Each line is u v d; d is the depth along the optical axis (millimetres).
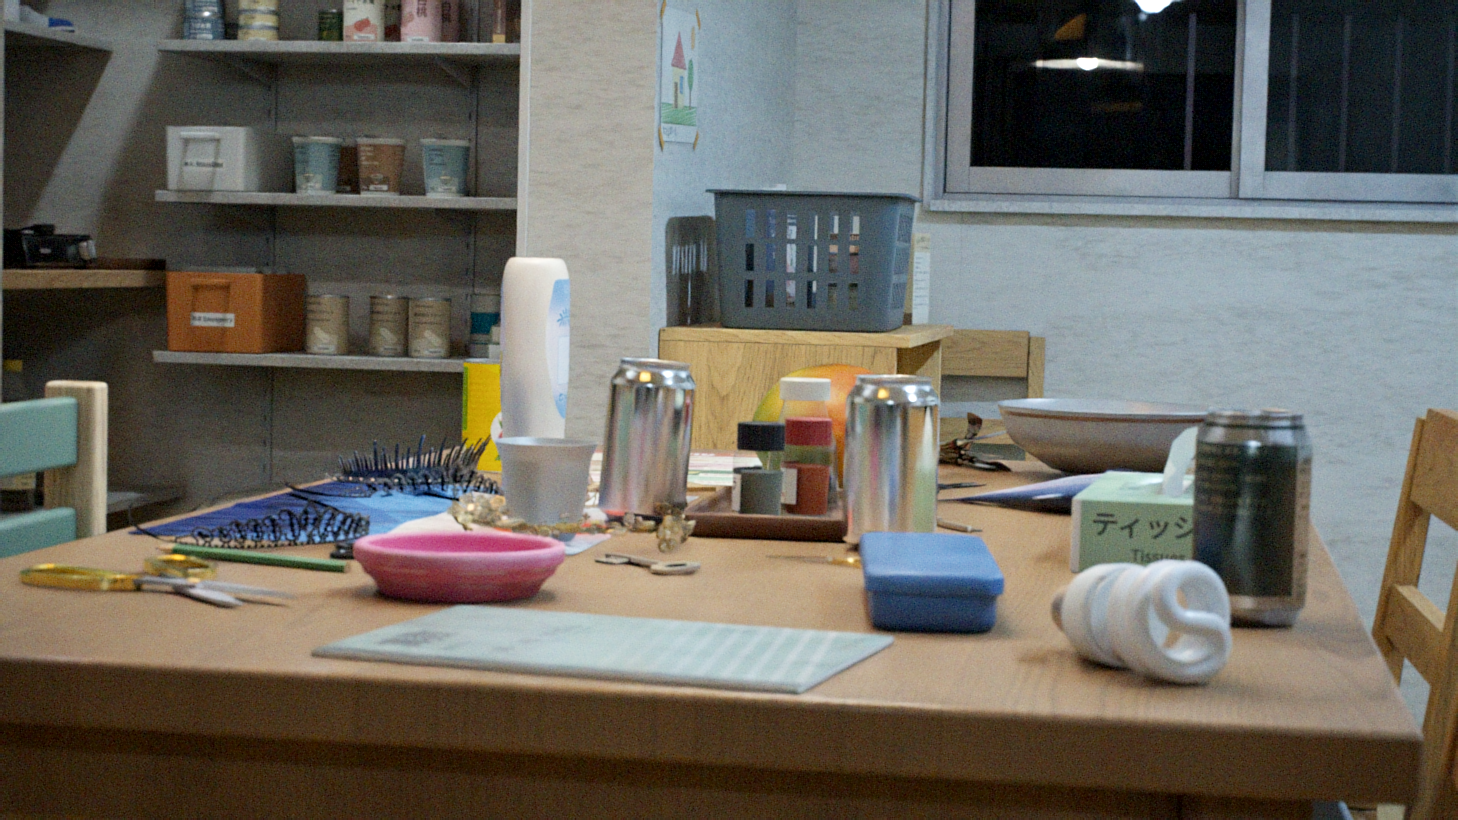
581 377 3624
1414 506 2380
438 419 5014
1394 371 4692
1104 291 4775
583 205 3610
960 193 4883
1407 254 4676
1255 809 1192
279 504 1983
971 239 4813
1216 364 4747
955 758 1170
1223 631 1241
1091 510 1688
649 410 1889
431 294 5002
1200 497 1464
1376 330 4694
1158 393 4769
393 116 4995
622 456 1896
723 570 1659
